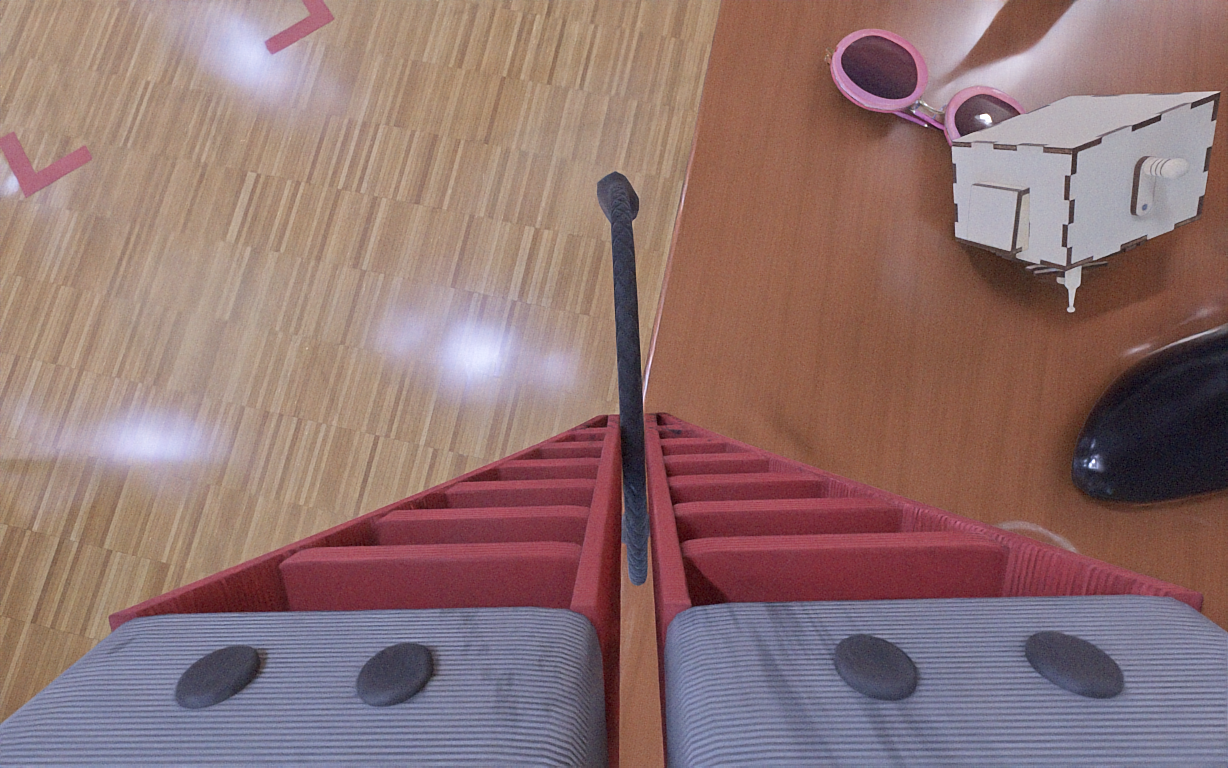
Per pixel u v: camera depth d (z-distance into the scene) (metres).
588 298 1.132
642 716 0.319
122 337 1.147
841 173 0.366
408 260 1.155
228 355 1.135
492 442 1.093
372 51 1.231
